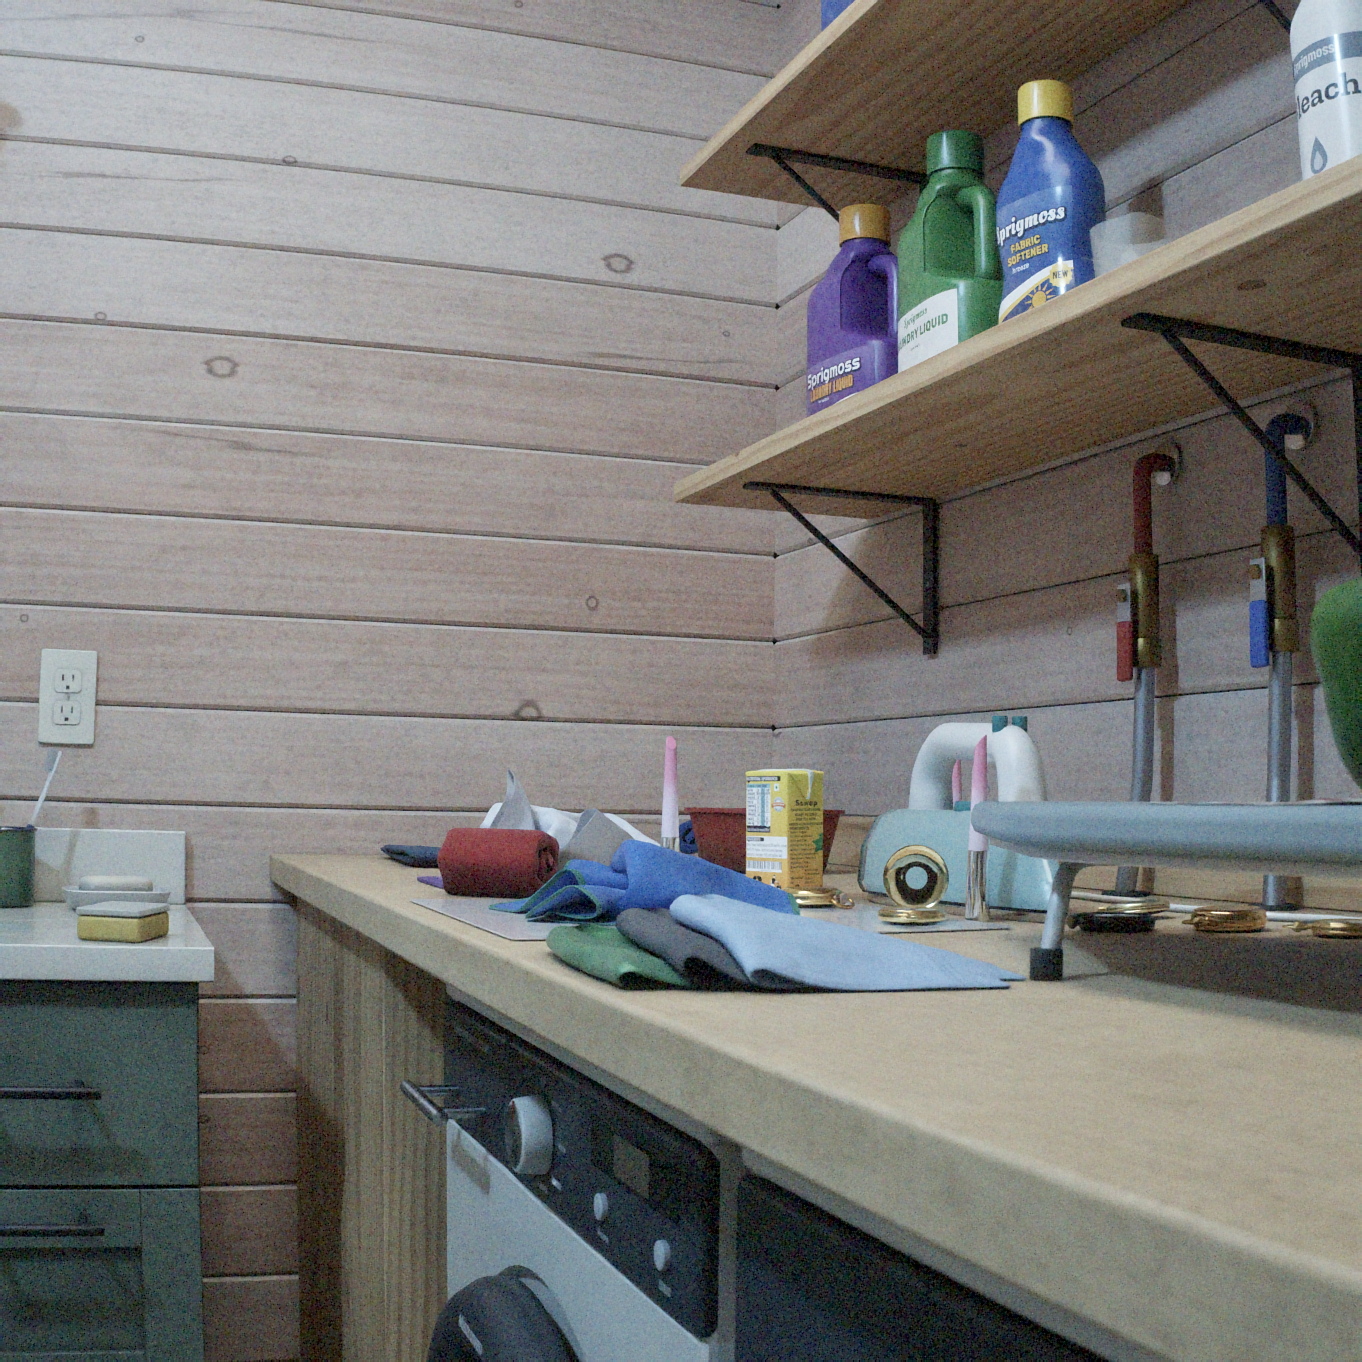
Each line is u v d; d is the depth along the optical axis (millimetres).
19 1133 1362
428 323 2093
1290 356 1160
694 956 700
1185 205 1401
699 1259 768
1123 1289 333
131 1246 1390
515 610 2109
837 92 1625
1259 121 1303
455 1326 1065
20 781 1864
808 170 1846
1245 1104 434
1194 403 1338
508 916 1072
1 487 1879
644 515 2183
